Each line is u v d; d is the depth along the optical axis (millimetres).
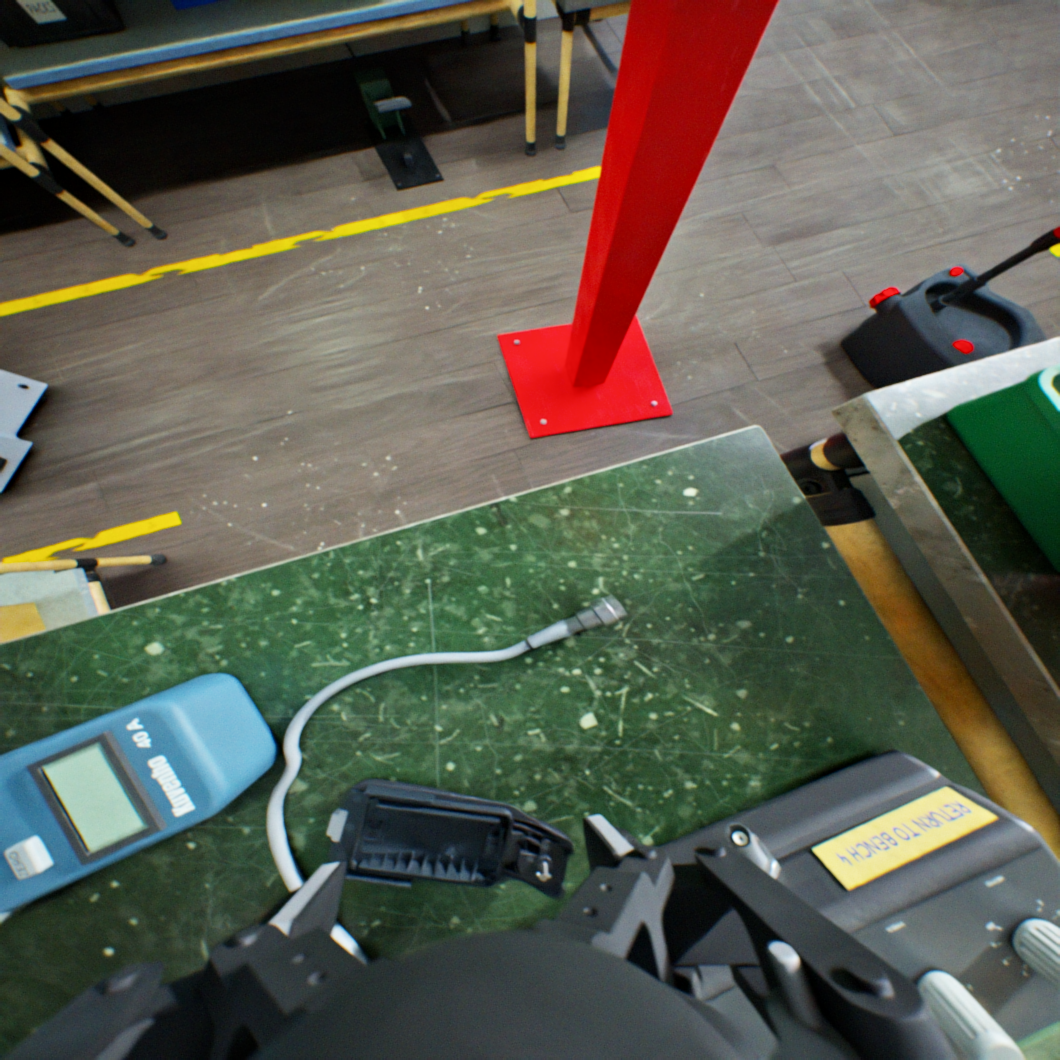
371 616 144
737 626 148
